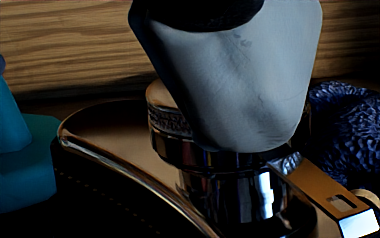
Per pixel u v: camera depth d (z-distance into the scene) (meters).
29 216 0.368
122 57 0.522
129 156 0.164
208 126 0.104
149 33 0.097
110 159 0.166
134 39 0.518
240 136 0.105
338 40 0.514
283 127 0.103
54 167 0.180
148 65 0.523
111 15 0.513
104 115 0.183
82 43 0.520
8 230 0.355
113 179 0.166
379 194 0.355
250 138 0.105
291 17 0.101
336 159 0.345
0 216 0.354
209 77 0.099
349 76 0.522
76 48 0.521
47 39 0.520
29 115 0.397
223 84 0.100
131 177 0.160
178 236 0.145
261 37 0.097
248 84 0.099
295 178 0.132
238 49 0.096
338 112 0.370
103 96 0.532
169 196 0.150
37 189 0.351
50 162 0.356
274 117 0.102
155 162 0.161
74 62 0.524
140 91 0.529
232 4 0.089
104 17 0.514
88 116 0.184
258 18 0.095
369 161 0.339
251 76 0.099
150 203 0.156
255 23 0.095
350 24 0.510
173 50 0.097
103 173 0.168
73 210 0.178
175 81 0.102
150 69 0.524
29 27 0.518
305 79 0.105
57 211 0.383
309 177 0.132
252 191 0.144
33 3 0.513
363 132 0.348
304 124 0.143
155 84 0.149
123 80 0.527
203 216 0.141
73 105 0.524
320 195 0.127
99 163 0.168
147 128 0.175
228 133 0.105
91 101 0.527
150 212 0.153
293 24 0.101
